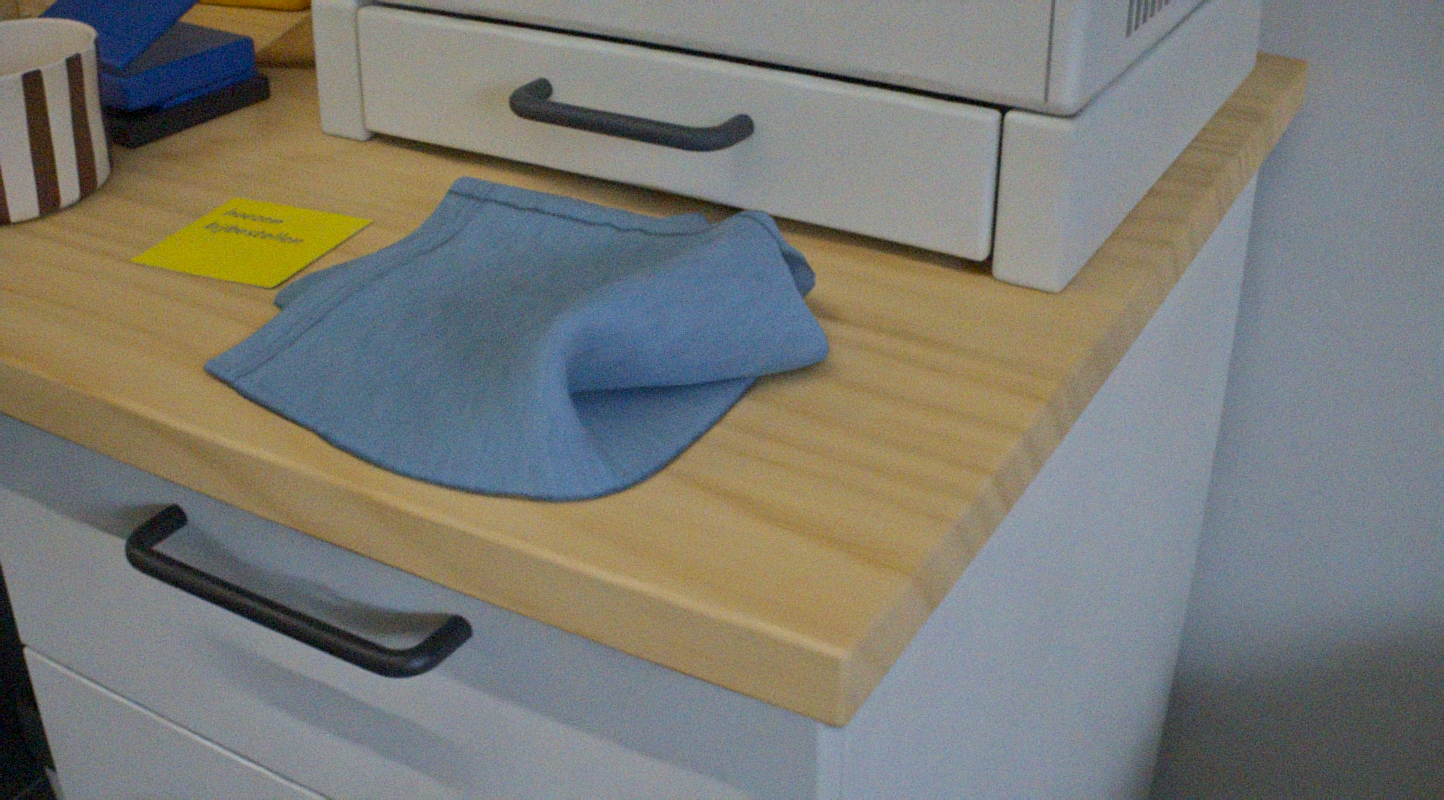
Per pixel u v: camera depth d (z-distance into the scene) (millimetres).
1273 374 1042
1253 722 1156
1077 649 818
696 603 470
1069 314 635
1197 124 808
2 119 691
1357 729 1114
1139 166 717
